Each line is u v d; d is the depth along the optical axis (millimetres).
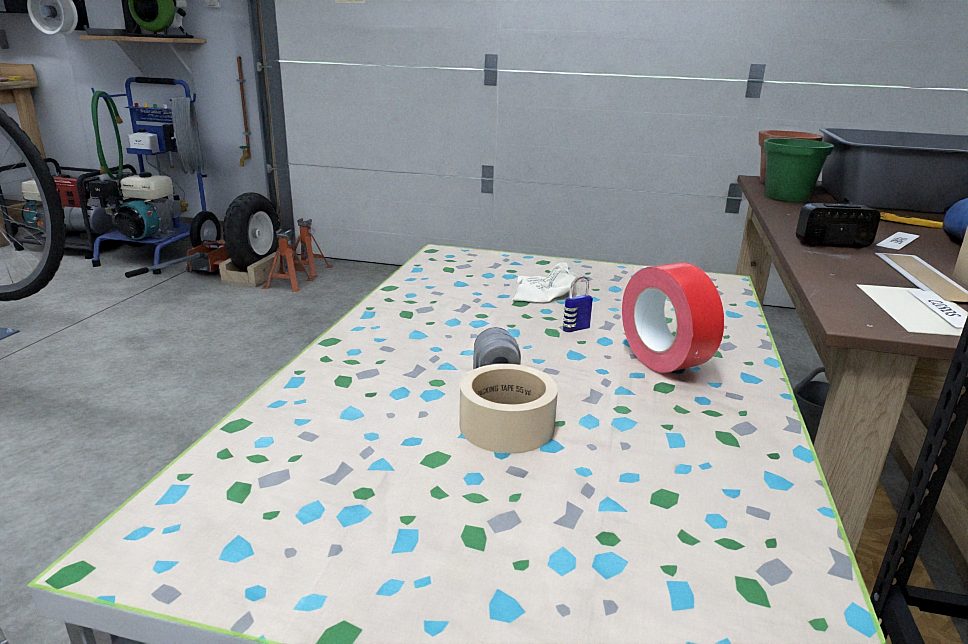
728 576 511
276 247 3648
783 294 3330
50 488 1887
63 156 4117
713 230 3292
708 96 3069
